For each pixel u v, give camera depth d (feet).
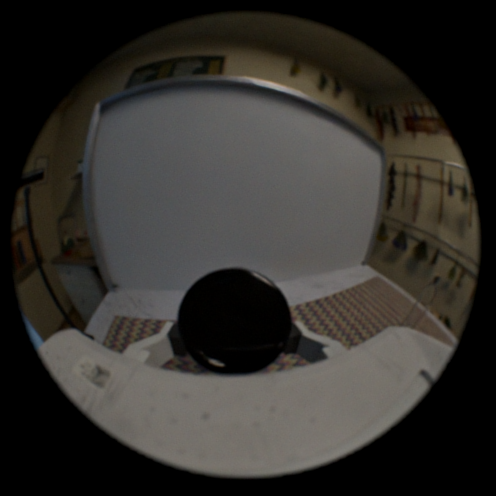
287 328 0.228
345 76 2.068
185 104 0.983
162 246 1.546
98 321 0.944
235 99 1.077
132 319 1.175
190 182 1.370
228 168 1.406
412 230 2.981
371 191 1.982
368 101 2.485
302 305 1.643
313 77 2.274
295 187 1.651
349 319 1.321
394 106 1.582
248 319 0.234
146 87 0.653
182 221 1.504
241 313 0.238
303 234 1.933
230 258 1.810
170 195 1.366
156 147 1.118
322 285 2.026
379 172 1.874
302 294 1.850
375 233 2.298
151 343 0.175
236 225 1.669
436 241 1.842
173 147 1.173
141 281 1.631
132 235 1.396
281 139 1.382
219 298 0.244
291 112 1.247
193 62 1.547
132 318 1.187
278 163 1.494
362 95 2.574
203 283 0.250
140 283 1.637
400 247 3.361
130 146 1.010
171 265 1.659
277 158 1.468
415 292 2.659
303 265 2.150
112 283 1.500
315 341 0.210
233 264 1.852
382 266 4.547
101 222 1.206
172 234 1.527
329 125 1.381
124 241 1.389
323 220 1.931
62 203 1.962
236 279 0.264
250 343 0.212
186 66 1.584
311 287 1.992
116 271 1.481
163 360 0.188
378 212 2.177
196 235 1.601
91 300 1.887
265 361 0.196
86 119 1.207
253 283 0.264
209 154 1.301
